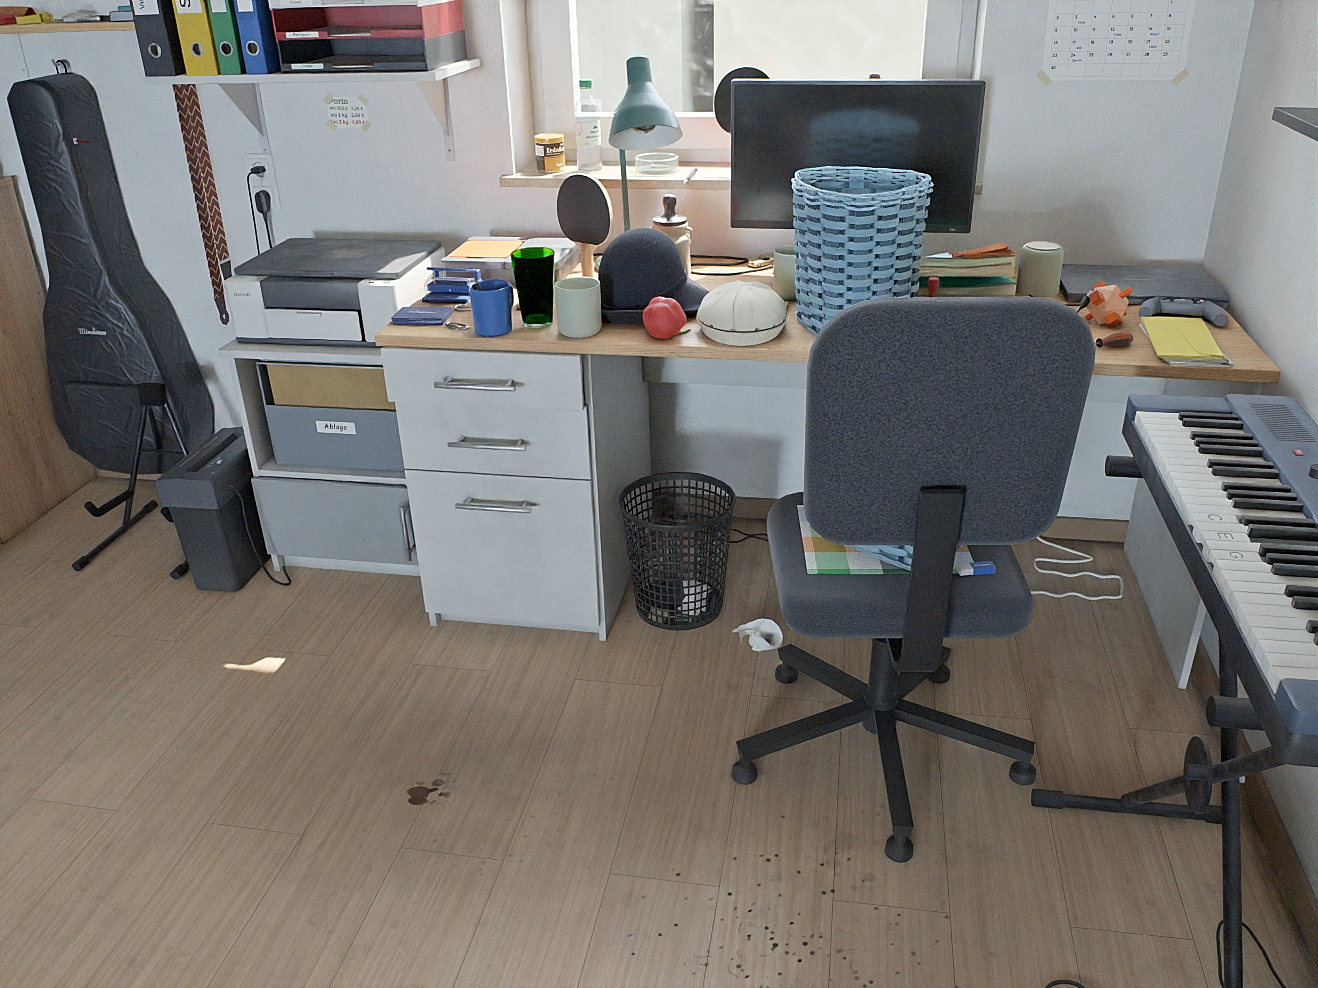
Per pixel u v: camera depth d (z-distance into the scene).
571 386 2.151
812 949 1.721
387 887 1.853
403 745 2.181
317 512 2.663
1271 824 1.868
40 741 2.211
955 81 2.258
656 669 2.389
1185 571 2.285
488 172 2.682
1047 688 2.296
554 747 2.167
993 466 1.547
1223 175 2.370
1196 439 1.540
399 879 1.869
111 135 2.809
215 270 2.891
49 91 2.615
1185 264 2.495
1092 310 2.128
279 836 1.964
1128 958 1.688
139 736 2.220
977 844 1.910
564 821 1.985
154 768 2.133
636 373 2.652
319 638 2.522
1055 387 1.473
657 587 2.678
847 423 1.515
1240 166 2.266
